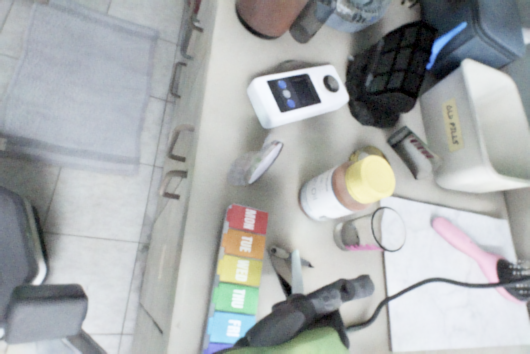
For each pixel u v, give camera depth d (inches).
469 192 20.79
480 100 21.76
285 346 6.94
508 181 16.72
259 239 12.30
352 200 11.91
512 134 19.89
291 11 14.88
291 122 15.95
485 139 21.28
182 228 12.46
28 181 39.63
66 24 46.97
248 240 12.09
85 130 43.94
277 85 14.83
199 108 14.39
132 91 48.43
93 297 39.13
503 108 20.54
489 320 17.73
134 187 44.89
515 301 18.52
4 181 38.56
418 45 15.36
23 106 41.42
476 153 16.94
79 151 42.81
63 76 44.71
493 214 21.26
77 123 43.76
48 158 41.00
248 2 14.96
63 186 41.12
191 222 12.39
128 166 45.05
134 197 44.51
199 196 12.78
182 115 31.12
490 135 21.03
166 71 52.25
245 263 11.78
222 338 10.69
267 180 14.38
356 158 16.32
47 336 4.62
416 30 15.69
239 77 15.34
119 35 50.11
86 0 49.71
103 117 45.42
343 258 14.97
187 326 11.24
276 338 7.05
